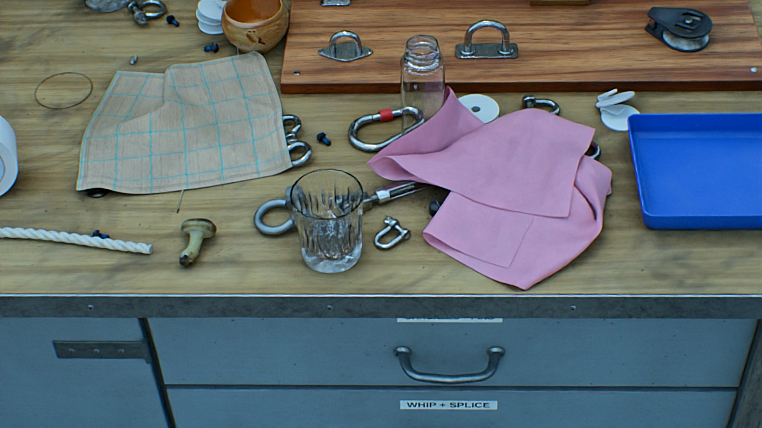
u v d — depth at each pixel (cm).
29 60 158.6
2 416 154.0
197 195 139.5
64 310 131.1
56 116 150.4
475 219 134.0
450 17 159.2
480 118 144.8
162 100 151.7
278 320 138.7
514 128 141.4
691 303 127.1
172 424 157.6
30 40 161.7
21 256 133.5
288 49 155.5
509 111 148.2
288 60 153.9
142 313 131.0
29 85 154.9
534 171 138.1
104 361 145.2
